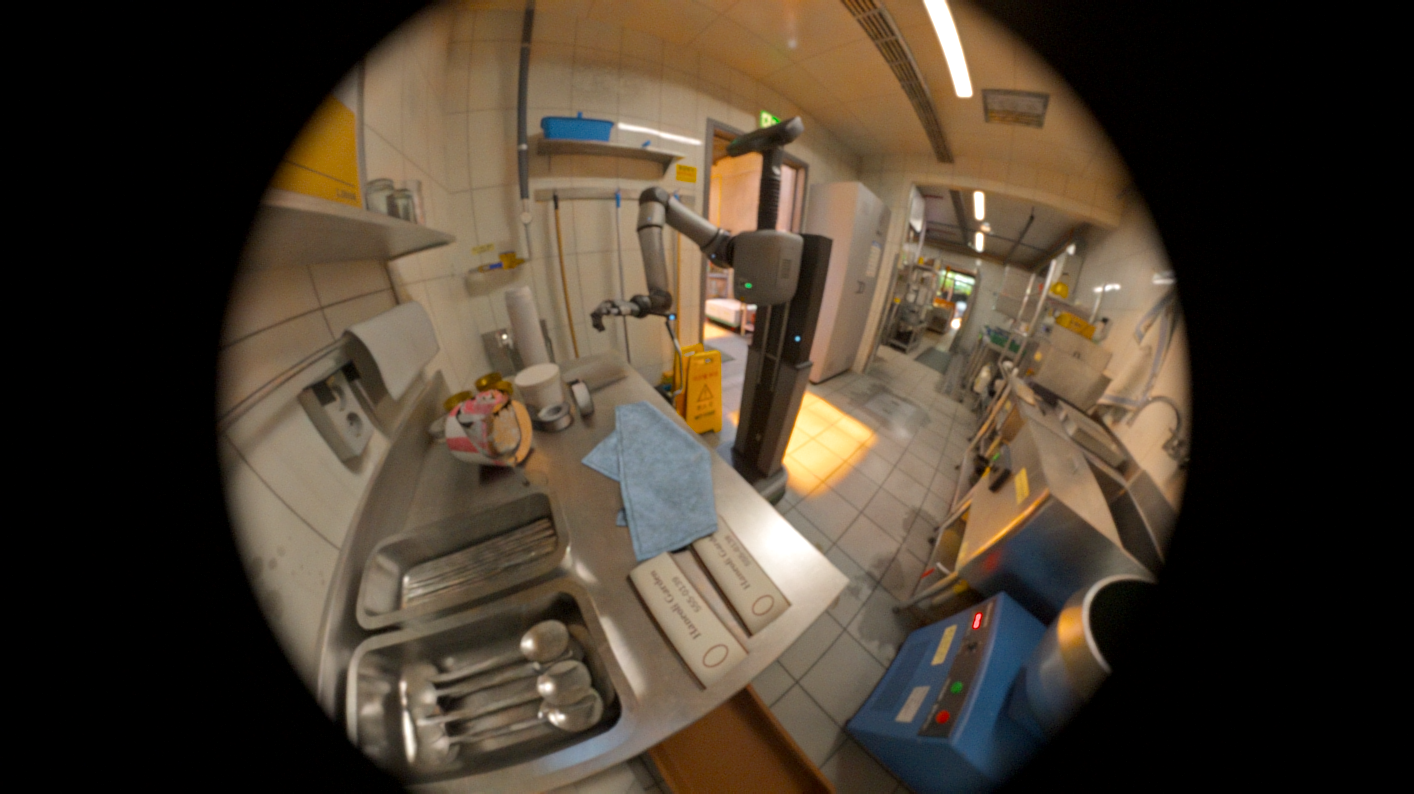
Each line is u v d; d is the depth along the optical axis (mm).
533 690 117
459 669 110
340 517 124
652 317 1589
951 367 3474
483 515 234
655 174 1097
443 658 117
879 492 1322
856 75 678
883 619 722
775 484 1107
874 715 347
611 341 1507
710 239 660
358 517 146
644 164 1034
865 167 1762
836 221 1645
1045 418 559
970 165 987
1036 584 272
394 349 257
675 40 601
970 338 4264
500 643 155
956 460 1515
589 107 709
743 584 239
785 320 786
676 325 1526
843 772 268
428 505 273
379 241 169
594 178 952
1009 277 1785
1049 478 306
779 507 1269
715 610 224
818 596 233
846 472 1475
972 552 480
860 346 2683
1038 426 502
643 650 184
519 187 741
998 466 588
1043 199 635
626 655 178
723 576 248
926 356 3793
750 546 293
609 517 319
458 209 669
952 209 2137
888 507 1223
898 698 344
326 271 124
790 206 1836
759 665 174
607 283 1308
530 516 276
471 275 860
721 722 469
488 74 367
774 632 203
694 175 1205
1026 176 658
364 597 96
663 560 261
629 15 395
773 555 282
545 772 53
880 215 1694
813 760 327
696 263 1558
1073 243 744
